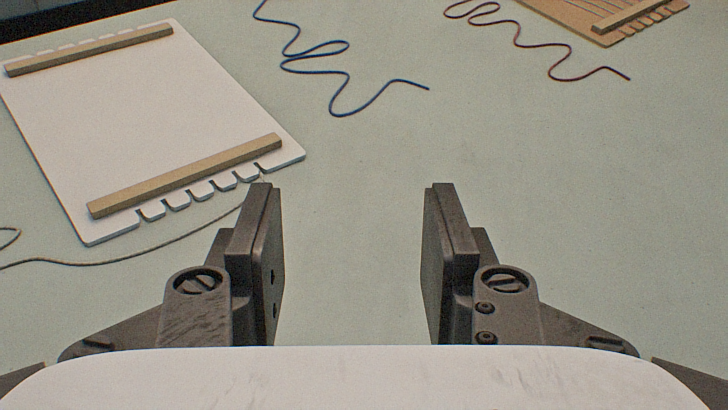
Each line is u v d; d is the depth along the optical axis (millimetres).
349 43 494
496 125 431
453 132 422
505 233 358
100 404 77
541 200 380
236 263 123
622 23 543
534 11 555
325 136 409
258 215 139
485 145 415
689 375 107
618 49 518
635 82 484
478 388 80
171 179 357
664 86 483
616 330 315
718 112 462
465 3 557
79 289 310
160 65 448
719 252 360
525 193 384
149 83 432
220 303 111
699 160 420
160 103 416
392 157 399
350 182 379
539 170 400
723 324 323
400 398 77
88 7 1672
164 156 379
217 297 113
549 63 495
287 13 521
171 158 378
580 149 419
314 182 377
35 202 349
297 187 373
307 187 373
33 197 352
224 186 364
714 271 349
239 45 480
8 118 399
